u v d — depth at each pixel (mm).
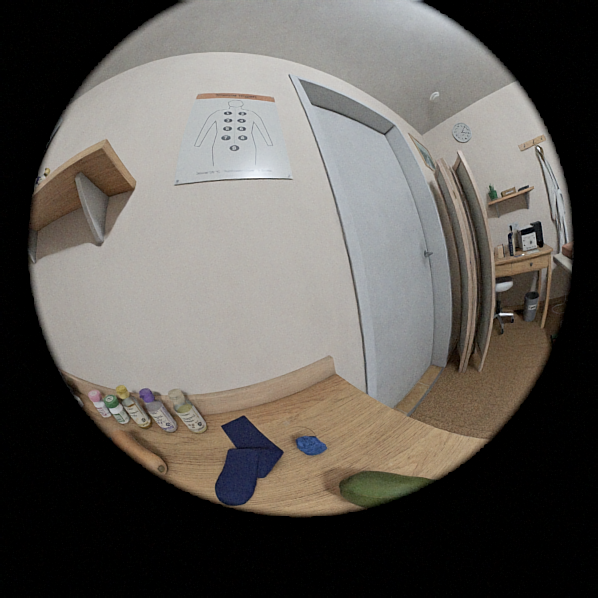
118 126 177
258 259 325
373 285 635
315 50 520
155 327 204
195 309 252
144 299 206
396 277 717
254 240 329
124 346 151
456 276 934
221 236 301
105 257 170
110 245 180
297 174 408
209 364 235
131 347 160
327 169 444
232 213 319
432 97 776
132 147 215
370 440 100
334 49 506
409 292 756
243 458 74
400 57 458
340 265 409
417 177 921
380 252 691
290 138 426
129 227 211
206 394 203
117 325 156
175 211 266
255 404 230
